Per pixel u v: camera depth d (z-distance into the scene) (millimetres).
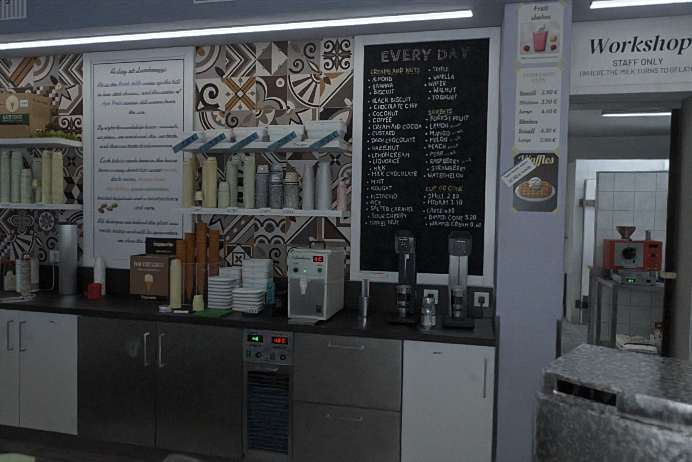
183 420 3019
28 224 3892
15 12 3312
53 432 3351
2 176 3665
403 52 3179
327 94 3312
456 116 3117
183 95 3541
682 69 2827
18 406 3323
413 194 3193
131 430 3105
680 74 2830
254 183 3254
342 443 2794
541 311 2718
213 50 3489
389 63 3202
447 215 3149
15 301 3331
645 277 4867
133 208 3663
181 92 3544
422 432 2712
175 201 3582
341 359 2780
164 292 3409
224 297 3199
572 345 6148
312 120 3341
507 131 2729
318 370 2813
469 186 3112
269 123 3411
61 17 3239
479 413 2640
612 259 5180
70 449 3295
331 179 3324
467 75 3094
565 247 7971
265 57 3403
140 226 3654
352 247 3279
